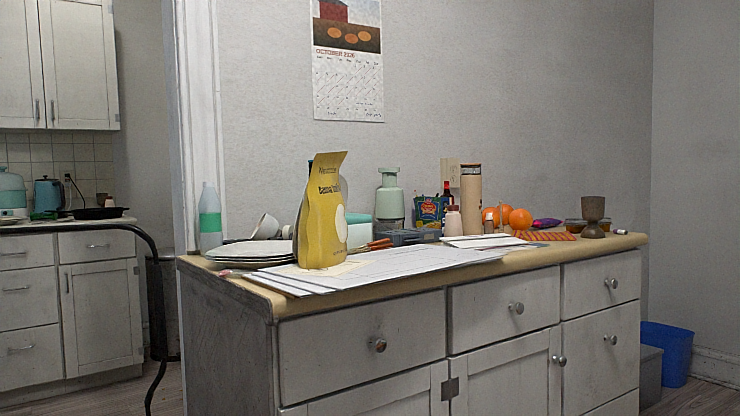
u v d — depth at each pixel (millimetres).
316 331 995
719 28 2574
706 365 2707
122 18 3289
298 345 974
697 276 2733
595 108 2559
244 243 1385
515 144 2234
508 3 2163
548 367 1424
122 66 3303
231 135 1518
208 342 1267
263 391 985
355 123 1761
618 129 2686
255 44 1545
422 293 1146
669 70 2779
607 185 2655
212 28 1450
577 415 1512
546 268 1394
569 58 2419
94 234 2709
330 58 1689
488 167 2145
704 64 2639
